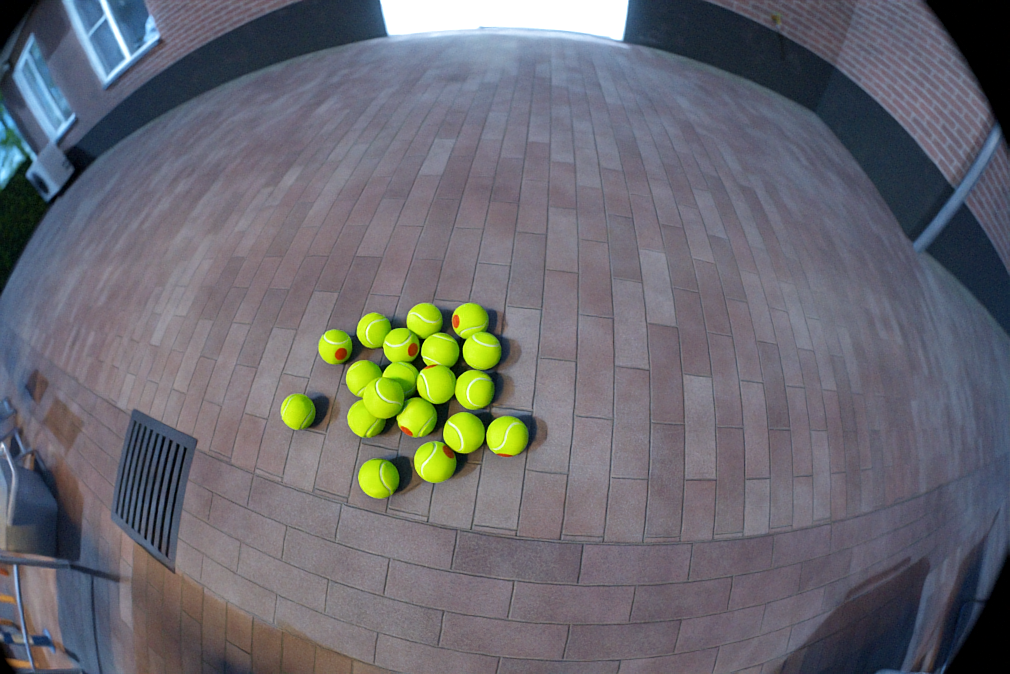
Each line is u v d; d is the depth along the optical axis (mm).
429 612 468
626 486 544
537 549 509
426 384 572
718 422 575
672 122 1050
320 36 1731
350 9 1547
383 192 892
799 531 449
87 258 1051
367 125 1090
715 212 818
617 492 541
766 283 708
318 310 732
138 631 373
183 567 478
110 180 1550
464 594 481
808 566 409
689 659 379
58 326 858
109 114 1812
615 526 516
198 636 407
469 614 465
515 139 976
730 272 725
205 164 1171
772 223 805
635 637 420
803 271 723
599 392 620
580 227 794
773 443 541
